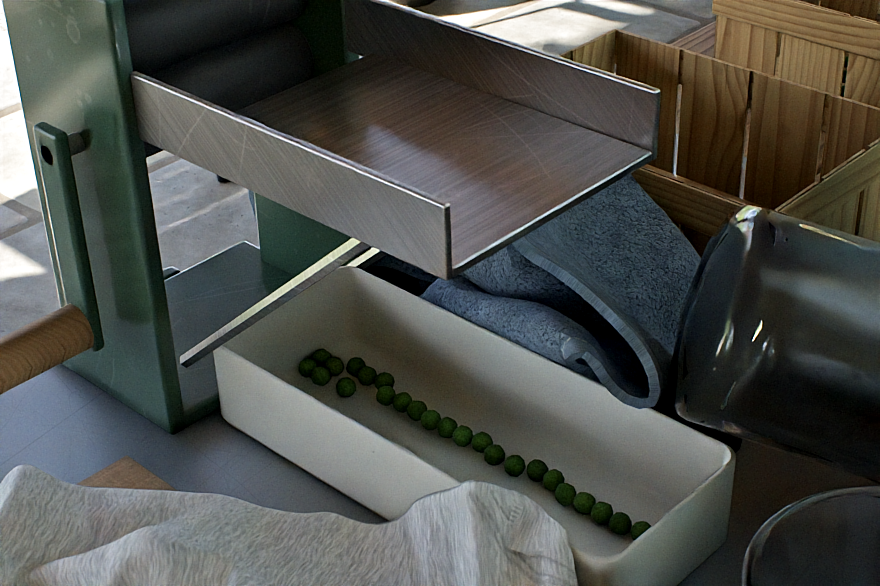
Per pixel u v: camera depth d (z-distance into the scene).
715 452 0.520
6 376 0.549
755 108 0.720
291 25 0.601
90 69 0.520
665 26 3.255
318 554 0.525
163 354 0.574
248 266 0.691
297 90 0.550
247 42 0.586
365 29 0.576
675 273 0.601
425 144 0.509
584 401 0.557
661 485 0.547
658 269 0.600
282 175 0.475
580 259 0.594
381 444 0.525
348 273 0.627
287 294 0.512
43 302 2.349
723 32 0.831
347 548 0.531
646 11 3.335
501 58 0.532
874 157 0.645
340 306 0.635
